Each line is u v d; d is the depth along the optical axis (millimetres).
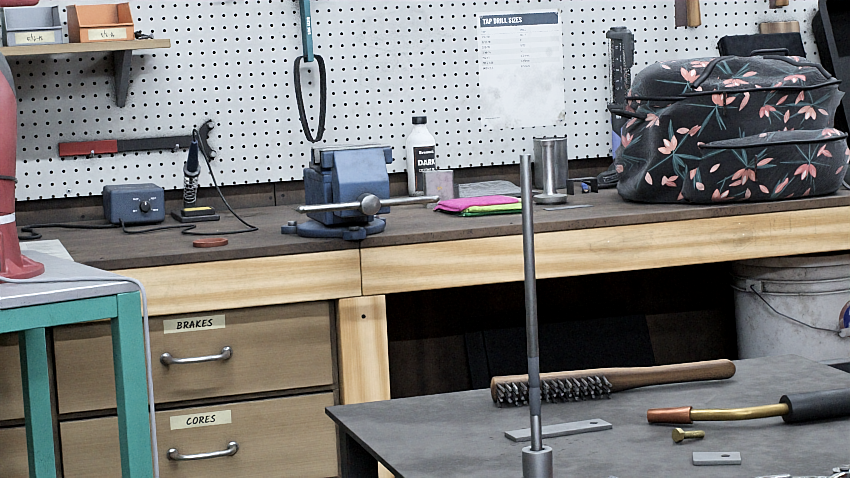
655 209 3283
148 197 3416
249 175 3638
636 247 3235
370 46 3683
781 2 3907
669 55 3886
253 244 3054
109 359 2991
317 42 3648
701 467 1611
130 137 3556
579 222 3194
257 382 3072
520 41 3779
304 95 3653
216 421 3058
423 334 3817
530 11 3777
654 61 3877
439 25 3722
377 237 3084
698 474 1587
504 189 3725
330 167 2982
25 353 2798
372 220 3099
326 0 3644
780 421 1771
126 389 2425
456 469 1646
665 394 1920
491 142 3786
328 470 3129
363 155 2988
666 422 1779
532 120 3807
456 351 3844
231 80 3604
